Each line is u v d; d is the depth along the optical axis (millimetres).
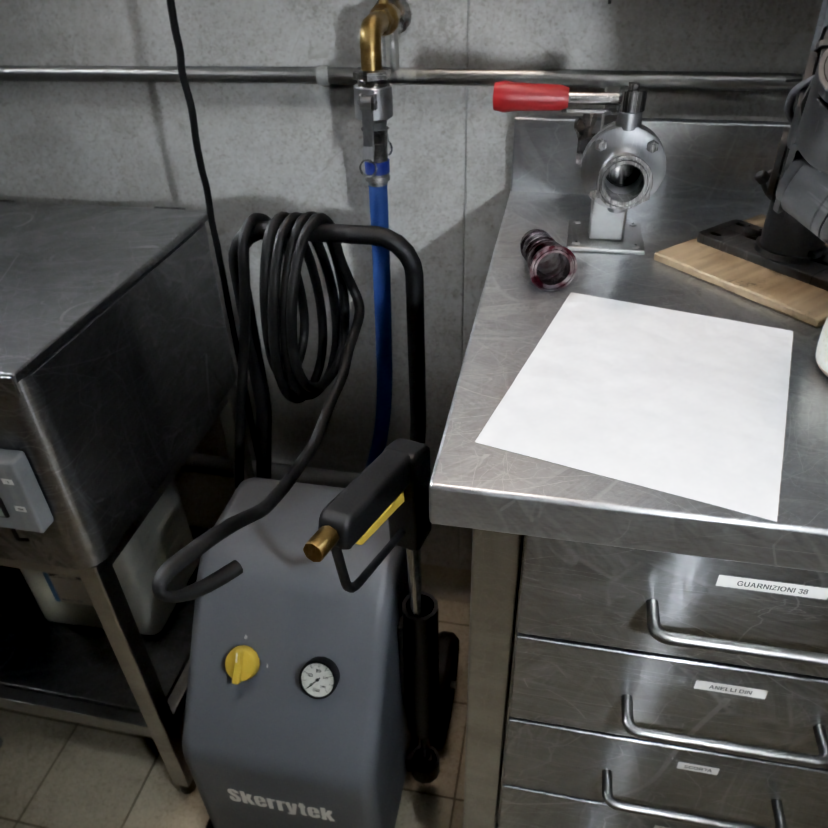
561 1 904
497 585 605
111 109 1109
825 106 417
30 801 1225
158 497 1027
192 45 1028
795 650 515
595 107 969
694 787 697
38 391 742
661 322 696
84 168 1178
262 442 1087
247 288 919
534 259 736
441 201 1089
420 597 893
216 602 929
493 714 719
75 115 1127
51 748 1302
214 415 1178
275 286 888
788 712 603
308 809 956
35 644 1250
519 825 813
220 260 989
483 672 681
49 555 871
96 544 870
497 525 523
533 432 560
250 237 899
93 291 850
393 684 962
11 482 763
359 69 874
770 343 659
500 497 506
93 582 904
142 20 1021
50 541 854
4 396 725
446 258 1142
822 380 609
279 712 912
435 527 1503
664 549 504
